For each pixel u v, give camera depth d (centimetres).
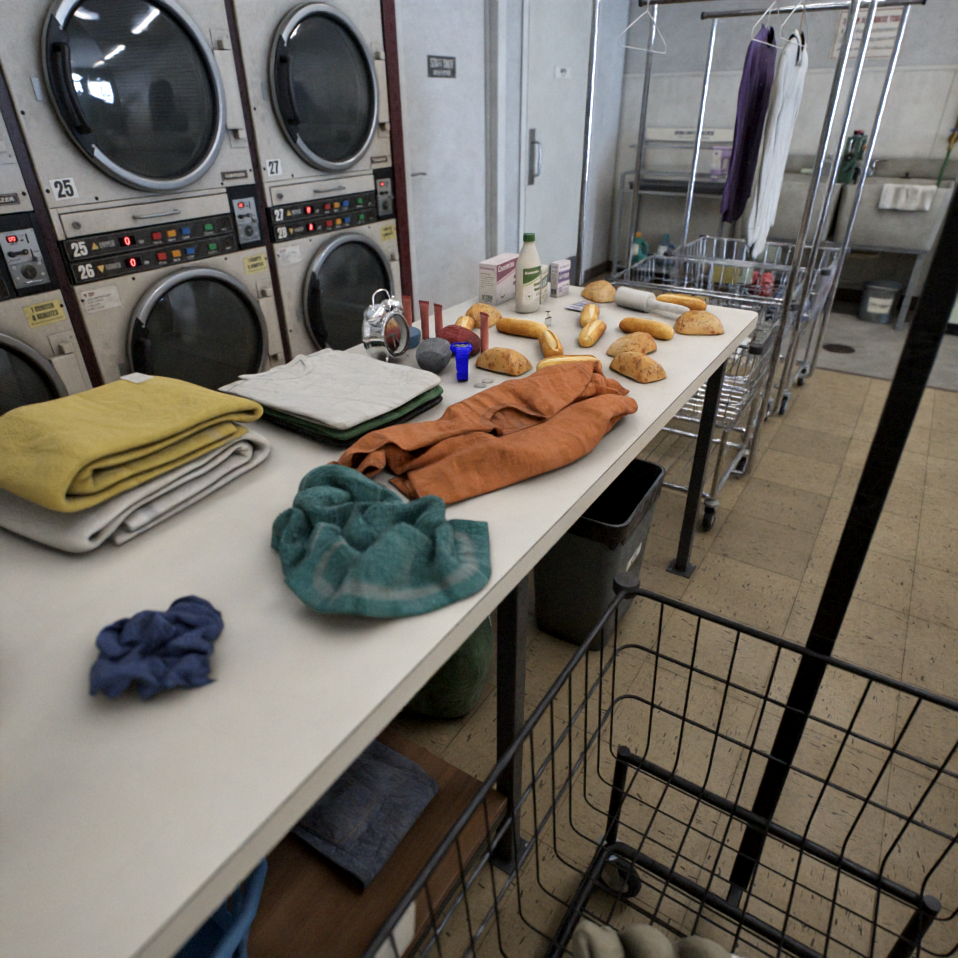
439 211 383.4
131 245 229.7
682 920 125.0
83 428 84.9
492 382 134.2
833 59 443.9
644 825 141.3
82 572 80.8
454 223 398.5
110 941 45.2
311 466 103.9
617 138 540.3
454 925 124.5
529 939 122.3
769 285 291.3
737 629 92.5
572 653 185.3
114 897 47.7
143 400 96.8
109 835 51.8
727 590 208.6
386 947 60.1
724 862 134.4
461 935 123.0
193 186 243.2
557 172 470.0
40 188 202.9
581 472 101.6
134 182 220.6
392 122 317.8
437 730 163.0
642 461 188.1
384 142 318.5
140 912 46.8
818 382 360.3
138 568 81.4
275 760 57.5
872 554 224.5
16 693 64.3
